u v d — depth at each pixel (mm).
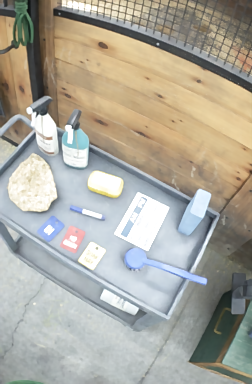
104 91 1397
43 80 1516
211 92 1098
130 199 1185
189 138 1357
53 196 1115
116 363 1566
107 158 1243
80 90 1474
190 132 1325
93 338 1628
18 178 1107
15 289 1711
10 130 2017
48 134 1114
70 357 1553
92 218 1129
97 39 1158
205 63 1001
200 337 1686
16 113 1796
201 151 1381
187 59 1028
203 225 1165
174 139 1415
